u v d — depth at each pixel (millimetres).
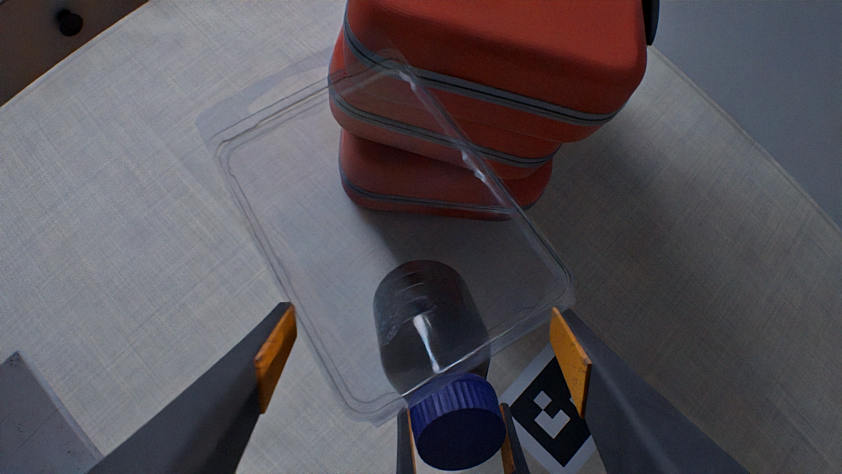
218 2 568
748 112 601
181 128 513
